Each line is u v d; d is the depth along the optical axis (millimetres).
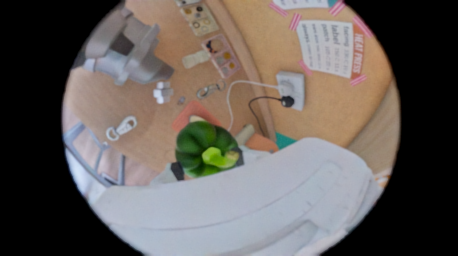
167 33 184
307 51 193
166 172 79
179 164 97
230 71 368
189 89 303
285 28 177
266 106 526
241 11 191
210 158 116
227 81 382
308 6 83
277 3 118
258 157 89
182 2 140
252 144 520
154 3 98
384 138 61
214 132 120
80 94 72
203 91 336
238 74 402
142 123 237
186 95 304
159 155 299
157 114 262
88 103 99
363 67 94
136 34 77
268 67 342
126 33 61
